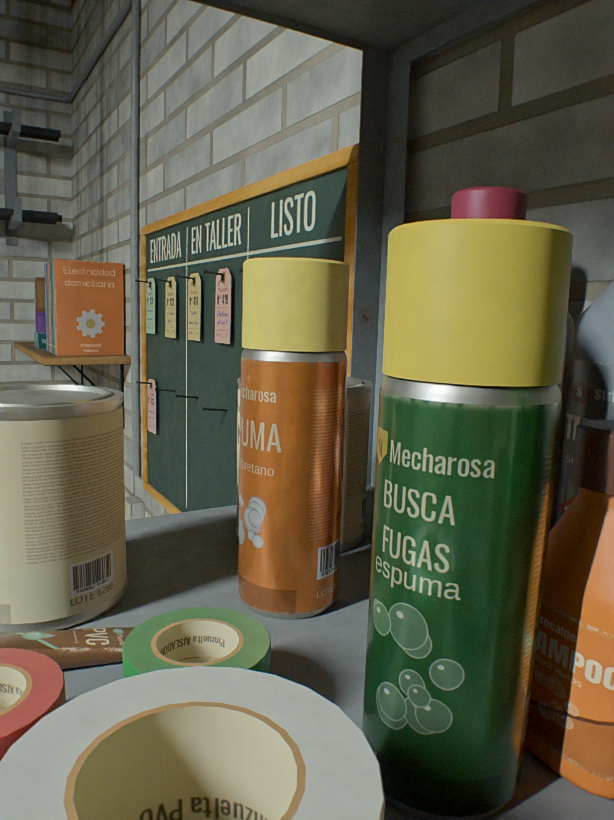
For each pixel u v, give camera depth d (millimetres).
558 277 195
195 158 1137
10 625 336
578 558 234
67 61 2133
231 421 1017
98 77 1788
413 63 611
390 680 221
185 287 1175
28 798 138
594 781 229
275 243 854
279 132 857
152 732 172
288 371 345
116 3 1585
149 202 1396
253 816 177
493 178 532
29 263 2174
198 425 1152
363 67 596
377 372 656
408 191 630
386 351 219
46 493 332
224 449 1050
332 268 345
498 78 520
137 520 538
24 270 2169
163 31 1265
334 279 347
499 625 206
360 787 146
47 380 2266
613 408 331
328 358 352
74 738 159
